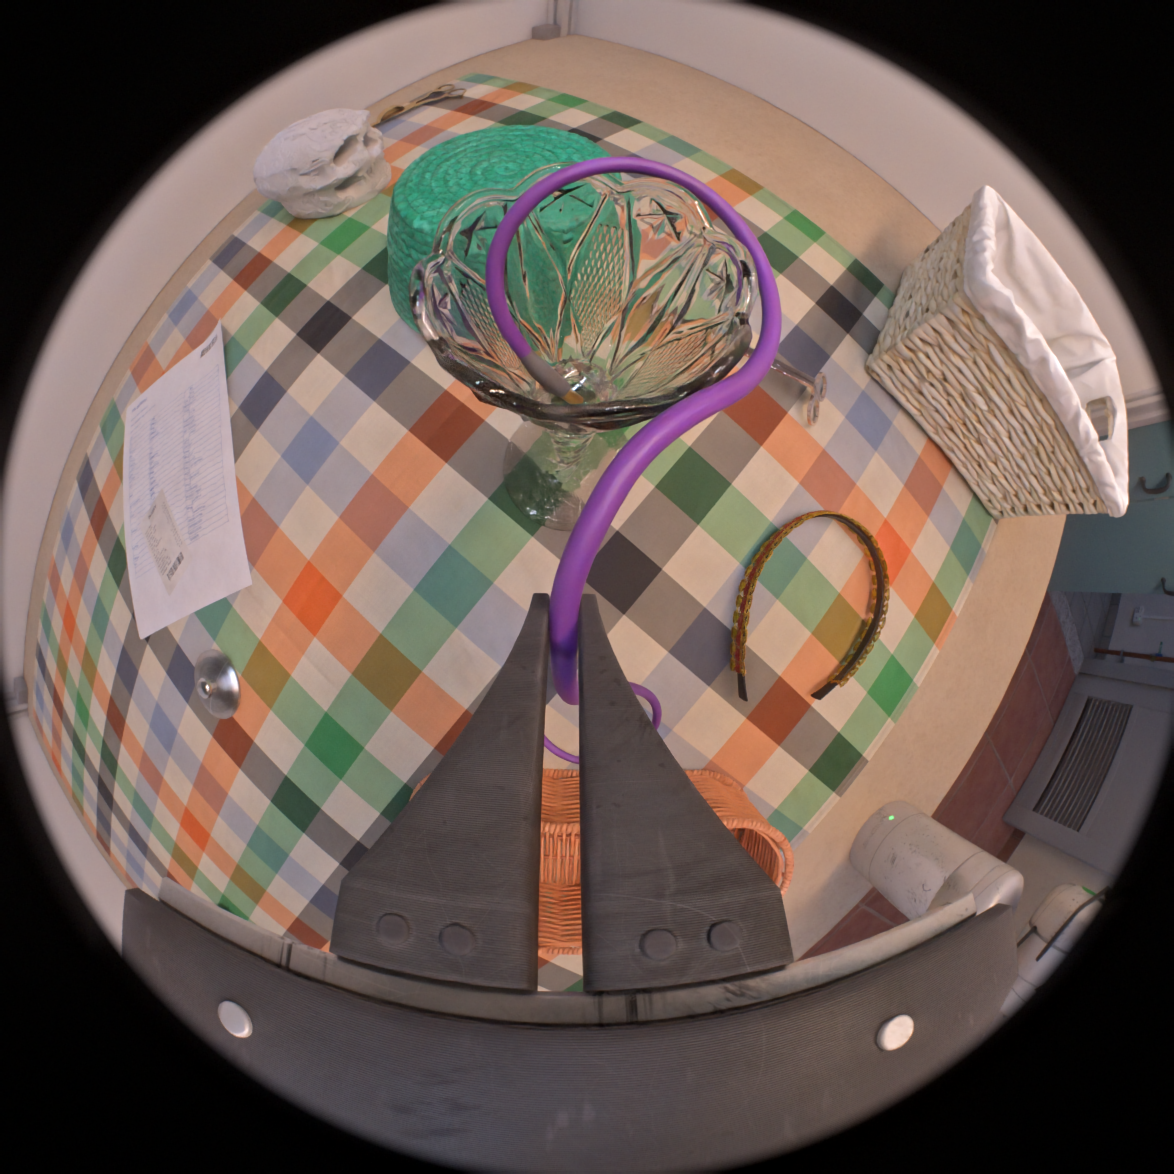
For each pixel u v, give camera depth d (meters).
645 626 0.356
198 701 0.326
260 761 0.332
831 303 0.368
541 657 0.089
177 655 0.324
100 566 0.310
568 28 0.321
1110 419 0.198
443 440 0.344
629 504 0.354
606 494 0.089
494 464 0.347
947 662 0.381
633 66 0.351
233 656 0.330
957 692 0.383
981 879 0.206
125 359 0.305
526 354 0.162
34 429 0.191
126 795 0.311
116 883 0.285
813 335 0.366
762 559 0.340
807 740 0.368
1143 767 0.595
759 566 0.339
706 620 0.360
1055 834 0.935
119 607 0.314
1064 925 0.090
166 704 0.322
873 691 0.373
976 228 0.178
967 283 0.187
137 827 0.311
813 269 0.366
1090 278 0.186
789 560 0.364
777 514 0.363
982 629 0.385
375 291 0.336
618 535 0.354
